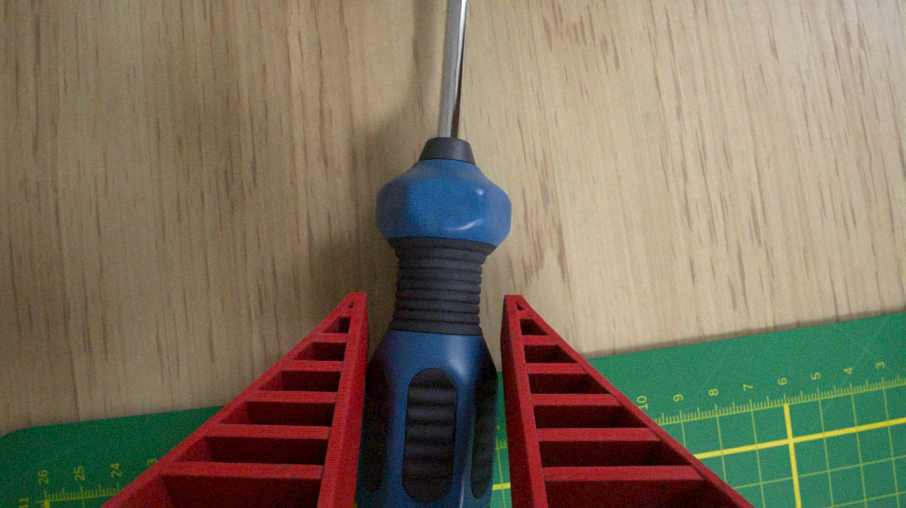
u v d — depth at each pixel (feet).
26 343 0.593
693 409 0.601
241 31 0.624
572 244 0.618
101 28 0.620
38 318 0.595
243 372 0.598
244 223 0.609
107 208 0.606
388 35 0.629
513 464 0.457
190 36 0.622
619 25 0.638
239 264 0.606
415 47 0.629
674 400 0.601
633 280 0.617
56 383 0.591
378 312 0.606
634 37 0.637
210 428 0.411
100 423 0.581
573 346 0.610
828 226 0.628
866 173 0.634
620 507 0.401
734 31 0.642
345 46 0.627
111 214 0.606
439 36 0.630
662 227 0.622
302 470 0.386
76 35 0.619
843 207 0.630
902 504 0.599
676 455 0.402
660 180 0.626
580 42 0.635
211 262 0.605
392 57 0.627
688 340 0.614
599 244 0.619
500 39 0.632
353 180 0.616
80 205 0.605
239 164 0.614
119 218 0.606
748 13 0.644
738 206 0.626
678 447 0.404
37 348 0.593
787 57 0.641
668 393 0.601
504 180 0.621
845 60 0.643
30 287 0.597
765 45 0.641
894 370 0.610
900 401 0.608
